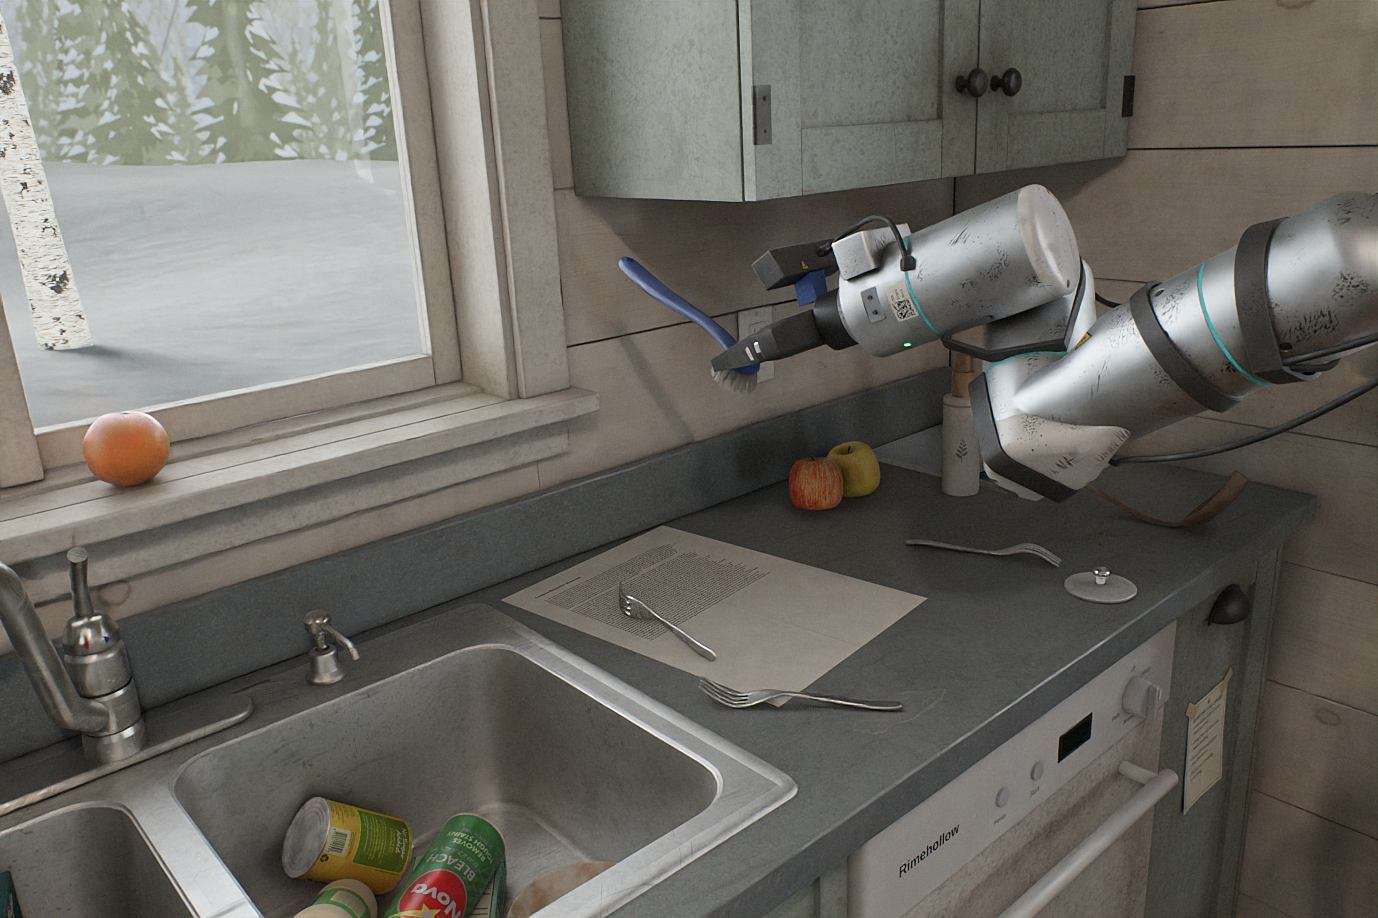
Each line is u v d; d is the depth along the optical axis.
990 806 1.077
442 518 1.298
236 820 1.034
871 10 1.174
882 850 0.956
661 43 1.152
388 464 1.168
